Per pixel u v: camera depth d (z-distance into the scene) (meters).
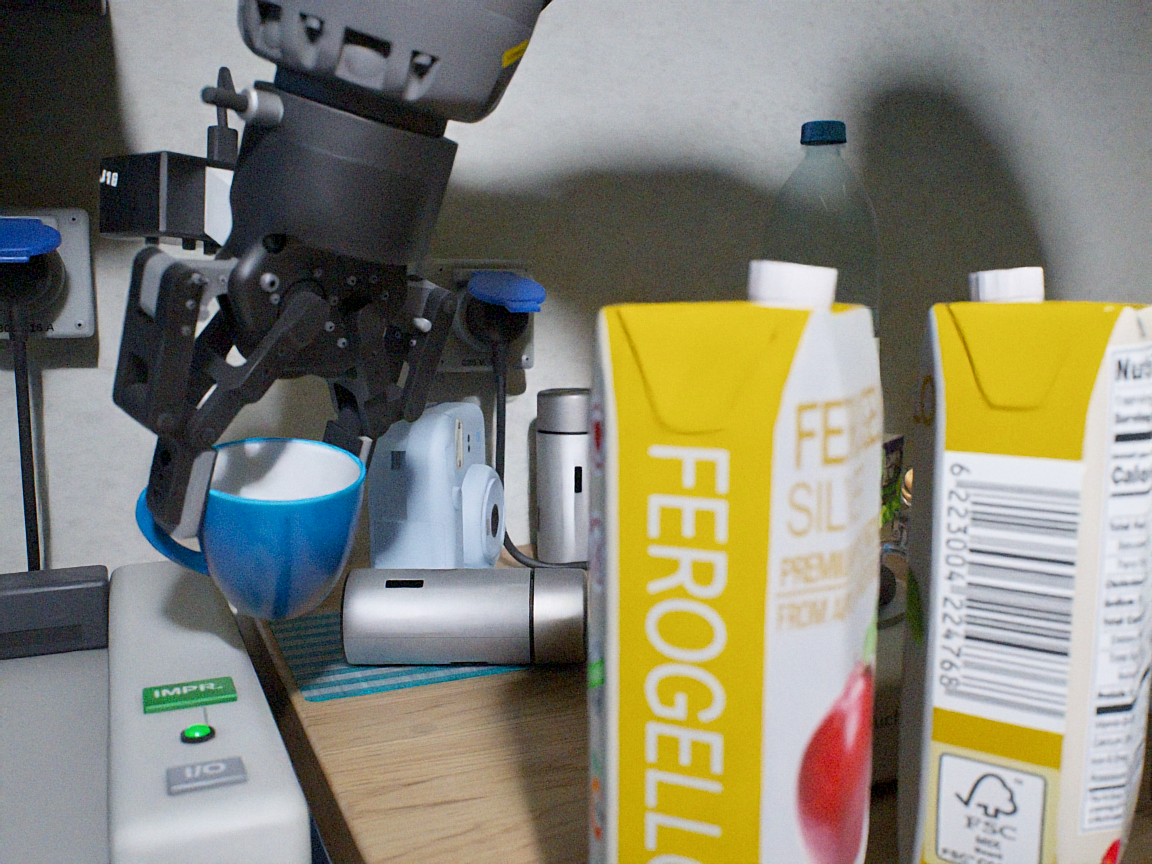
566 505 0.738
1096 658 0.281
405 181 0.354
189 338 0.343
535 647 0.524
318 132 0.339
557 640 0.523
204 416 0.361
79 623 0.563
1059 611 0.280
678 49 0.827
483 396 0.793
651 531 0.241
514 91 0.775
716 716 0.239
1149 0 1.040
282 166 0.345
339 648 0.569
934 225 0.956
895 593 0.469
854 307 0.274
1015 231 0.998
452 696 0.504
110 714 0.397
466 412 0.654
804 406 0.227
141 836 0.301
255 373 0.364
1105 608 0.280
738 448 0.230
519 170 0.784
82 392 0.678
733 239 0.869
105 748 0.443
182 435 0.363
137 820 0.305
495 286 0.685
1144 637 0.303
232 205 0.361
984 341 0.288
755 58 0.857
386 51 0.328
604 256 0.822
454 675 0.529
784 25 0.865
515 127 0.779
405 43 0.323
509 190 0.783
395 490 0.604
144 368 0.357
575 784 0.412
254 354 0.365
